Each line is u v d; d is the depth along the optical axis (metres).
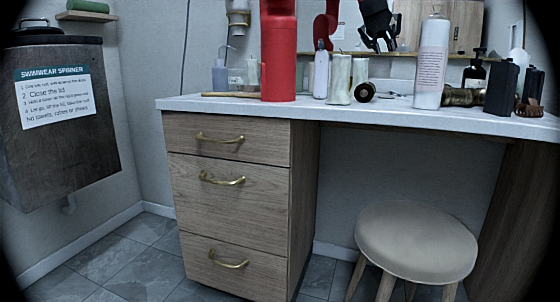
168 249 1.234
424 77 0.525
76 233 1.162
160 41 1.173
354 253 1.141
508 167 0.781
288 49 0.605
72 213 1.138
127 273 1.065
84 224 1.203
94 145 0.856
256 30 1.004
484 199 0.891
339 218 1.127
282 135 0.622
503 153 0.824
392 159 0.973
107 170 0.917
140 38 1.208
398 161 0.967
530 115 0.486
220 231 0.793
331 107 0.557
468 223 0.937
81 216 1.185
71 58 0.736
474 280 0.895
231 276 0.840
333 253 1.179
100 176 0.891
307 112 0.571
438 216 0.693
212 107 0.653
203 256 0.858
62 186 0.757
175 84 1.215
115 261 1.131
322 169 1.085
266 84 0.636
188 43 1.125
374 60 0.891
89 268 1.072
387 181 1.005
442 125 0.483
